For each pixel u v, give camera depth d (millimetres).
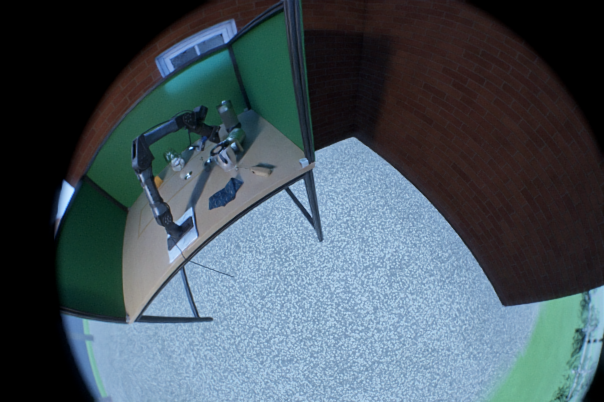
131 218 565
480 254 1378
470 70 378
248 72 459
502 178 773
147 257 482
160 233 524
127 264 459
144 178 251
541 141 302
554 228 480
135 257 477
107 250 323
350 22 439
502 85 282
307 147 539
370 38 615
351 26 488
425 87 778
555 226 466
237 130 611
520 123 373
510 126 459
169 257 488
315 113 1372
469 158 945
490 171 840
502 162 697
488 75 305
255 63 354
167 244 486
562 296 471
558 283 517
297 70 251
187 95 425
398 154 1617
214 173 628
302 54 208
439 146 1124
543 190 473
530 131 339
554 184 360
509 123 450
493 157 744
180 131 604
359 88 1273
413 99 960
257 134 721
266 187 587
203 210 558
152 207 332
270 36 178
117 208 451
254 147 679
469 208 1244
